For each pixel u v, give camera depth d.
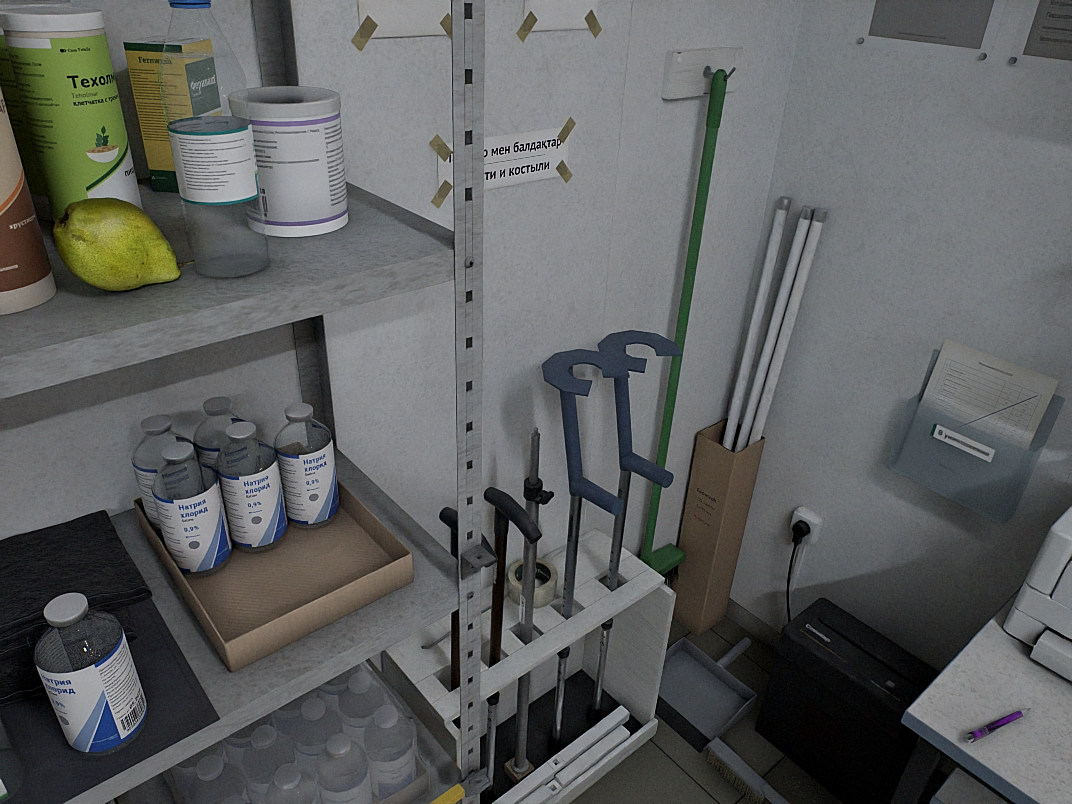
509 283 1.347
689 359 1.815
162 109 0.805
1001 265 1.417
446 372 1.338
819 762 1.793
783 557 2.034
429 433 1.372
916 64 1.424
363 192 0.877
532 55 1.183
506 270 1.330
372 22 0.999
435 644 1.502
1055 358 1.395
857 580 1.876
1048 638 1.156
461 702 1.049
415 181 1.142
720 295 1.788
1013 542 1.555
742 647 2.084
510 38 1.145
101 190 0.671
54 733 0.757
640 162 1.434
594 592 1.658
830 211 1.642
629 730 1.902
